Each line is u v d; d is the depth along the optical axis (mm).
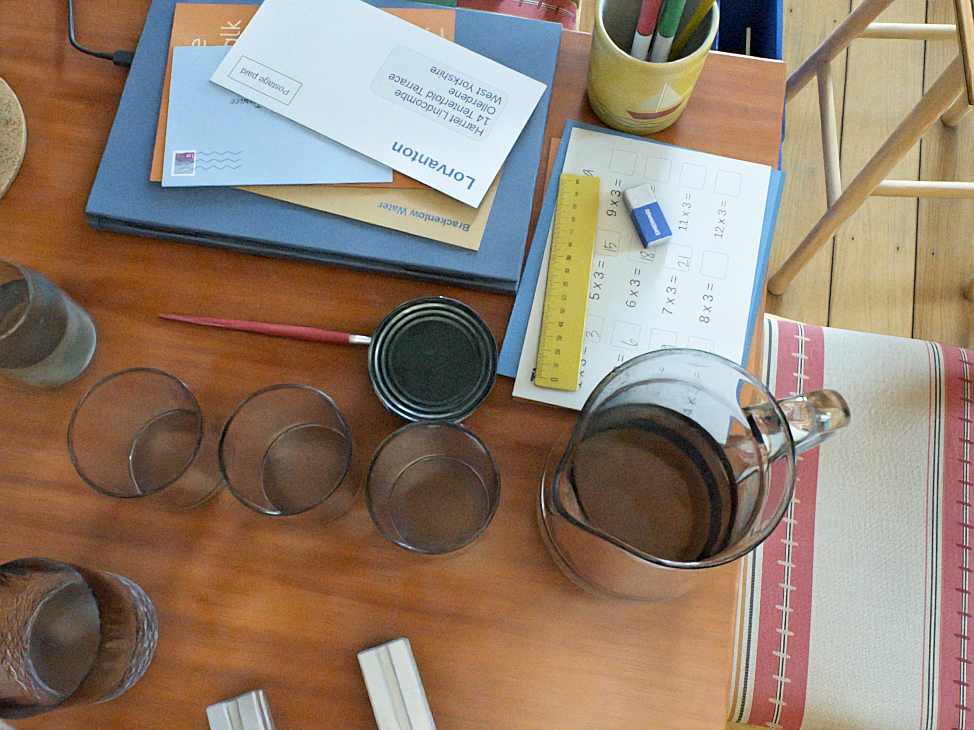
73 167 697
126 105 687
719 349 649
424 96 683
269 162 669
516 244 656
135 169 672
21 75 719
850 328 1442
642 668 596
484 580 612
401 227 658
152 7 711
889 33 1271
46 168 697
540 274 665
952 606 849
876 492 880
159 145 675
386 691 563
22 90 715
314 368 653
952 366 914
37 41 728
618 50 616
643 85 635
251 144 673
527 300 661
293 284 670
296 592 609
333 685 593
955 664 836
